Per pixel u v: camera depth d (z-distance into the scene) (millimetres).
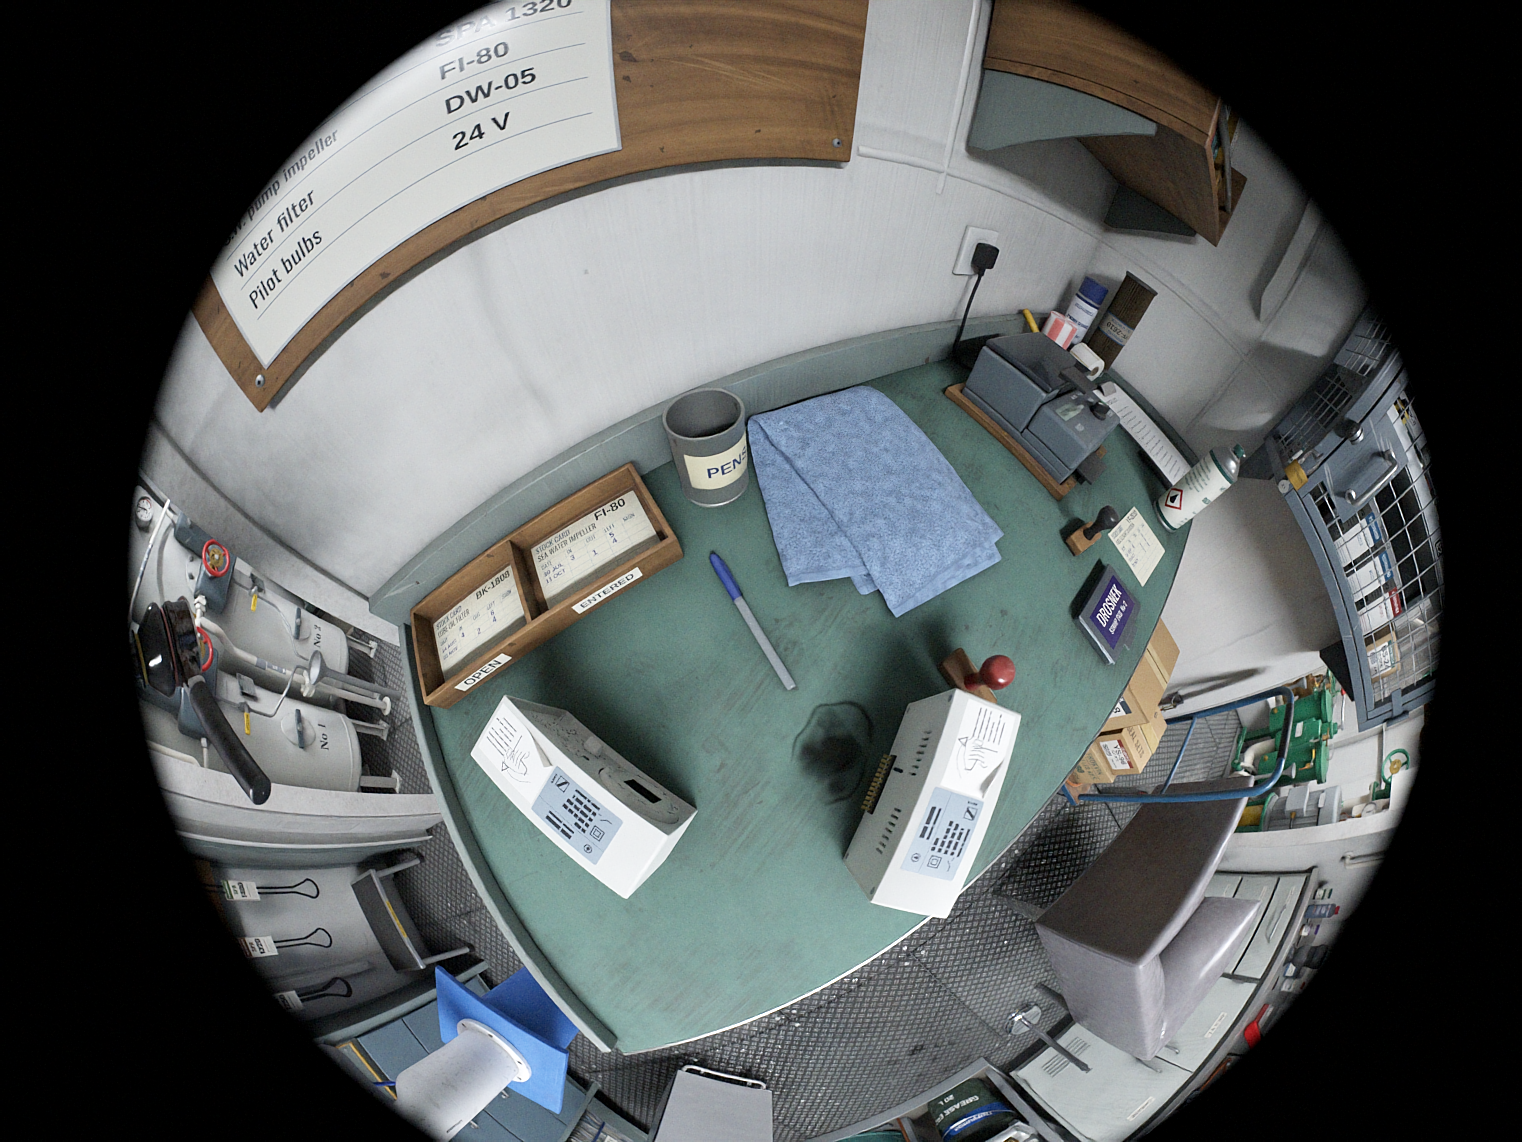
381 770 887
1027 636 326
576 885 218
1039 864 923
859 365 435
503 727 189
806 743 283
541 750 186
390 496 205
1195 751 1043
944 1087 410
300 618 605
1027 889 884
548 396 262
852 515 335
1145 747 683
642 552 308
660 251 210
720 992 184
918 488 351
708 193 180
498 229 118
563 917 201
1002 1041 533
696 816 255
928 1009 682
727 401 319
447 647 288
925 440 383
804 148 158
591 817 173
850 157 176
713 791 264
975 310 478
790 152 159
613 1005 164
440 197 64
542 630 290
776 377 380
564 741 226
